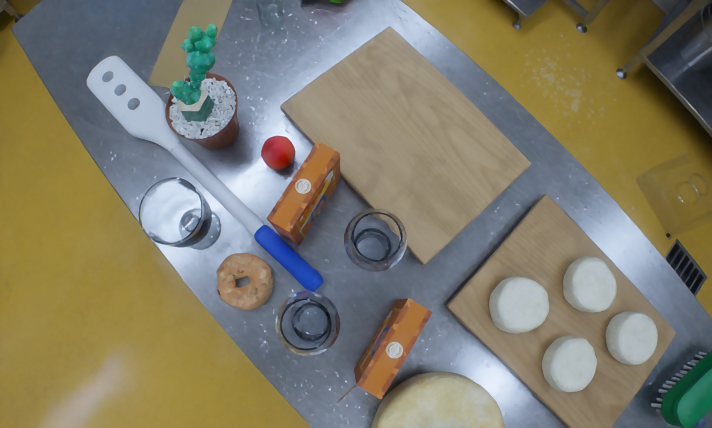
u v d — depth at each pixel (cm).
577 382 56.3
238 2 78.0
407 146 68.2
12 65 175.5
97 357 146.7
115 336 148.6
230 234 68.1
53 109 169.4
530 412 61.9
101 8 78.5
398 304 59.5
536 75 172.6
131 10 78.1
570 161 71.0
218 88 63.7
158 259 155.1
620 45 177.5
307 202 56.0
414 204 66.1
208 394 144.6
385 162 67.6
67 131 166.9
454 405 55.7
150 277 153.6
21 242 156.1
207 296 65.9
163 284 153.1
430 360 63.9
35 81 172.9
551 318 62.2
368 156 67.8
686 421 53.8
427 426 55.1
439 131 68.8
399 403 55.9
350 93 70.2
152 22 77.3
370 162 67.6
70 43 76.7
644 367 60.2
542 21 179.2
